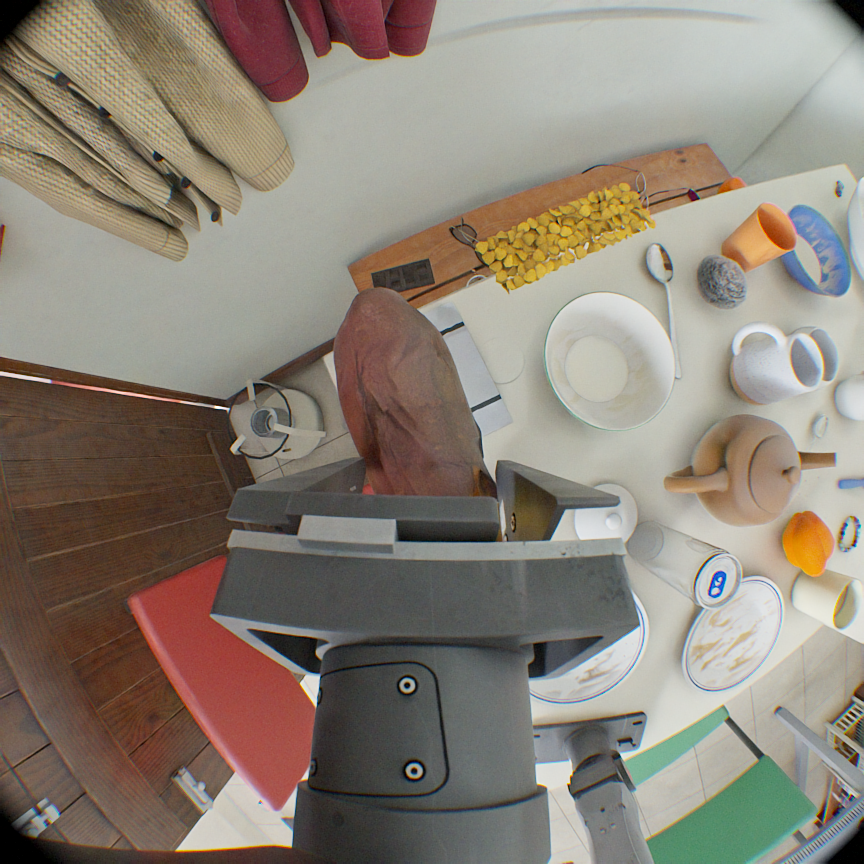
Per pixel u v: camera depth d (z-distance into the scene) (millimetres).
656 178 731
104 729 326
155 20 147
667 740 645
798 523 361
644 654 412
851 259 400
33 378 1206
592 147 682
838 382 399
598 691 399
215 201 367
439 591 76
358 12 197
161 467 808
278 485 103
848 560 383
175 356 774
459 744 57
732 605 398
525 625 71
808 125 584
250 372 1090
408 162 562
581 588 76
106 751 303
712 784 1025
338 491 137
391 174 576
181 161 266
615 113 574
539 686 409
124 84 154
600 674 407
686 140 726
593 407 411
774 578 399
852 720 873
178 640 401
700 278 403
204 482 955
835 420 398
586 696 400
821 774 929
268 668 518
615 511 408
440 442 176
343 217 637
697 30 344
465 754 55
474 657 71
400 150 525
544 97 493
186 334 722
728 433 336
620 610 72
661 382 375
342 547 82
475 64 390
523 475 135
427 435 175
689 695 401
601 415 402
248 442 1247
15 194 215
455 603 74
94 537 527
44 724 242
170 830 290
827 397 401
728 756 1031
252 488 97
